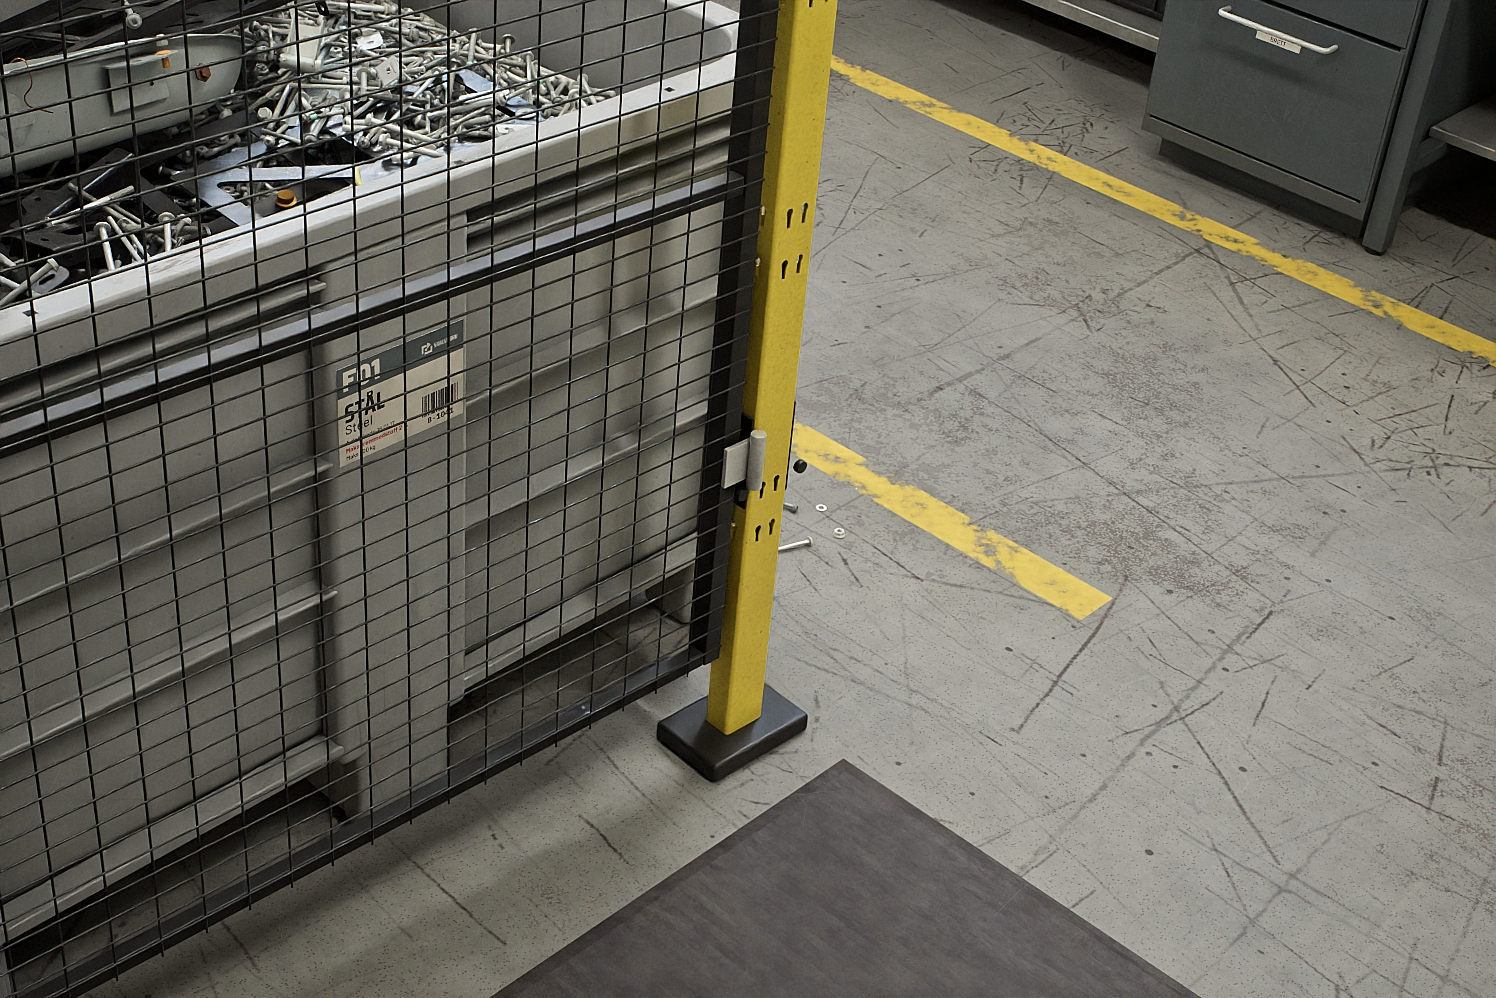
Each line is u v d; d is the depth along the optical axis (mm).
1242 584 2974
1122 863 2494
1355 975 2375
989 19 4636
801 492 3076
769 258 2219
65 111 2338
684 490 2665
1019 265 3705
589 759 2570
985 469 3164
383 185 2040
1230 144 3947
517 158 2119
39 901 2116
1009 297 3607
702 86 2288
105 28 2539
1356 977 2373
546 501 2466
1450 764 2688
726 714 2569
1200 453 3247
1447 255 3866
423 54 2602
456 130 2426
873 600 2877
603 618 2799
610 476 2536
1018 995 2306
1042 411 3312
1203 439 3281
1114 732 2688
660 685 2453
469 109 2493
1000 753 2638
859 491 3090
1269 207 3973
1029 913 2408
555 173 2170
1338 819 2586
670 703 2668
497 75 2570
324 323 1841
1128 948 2382
